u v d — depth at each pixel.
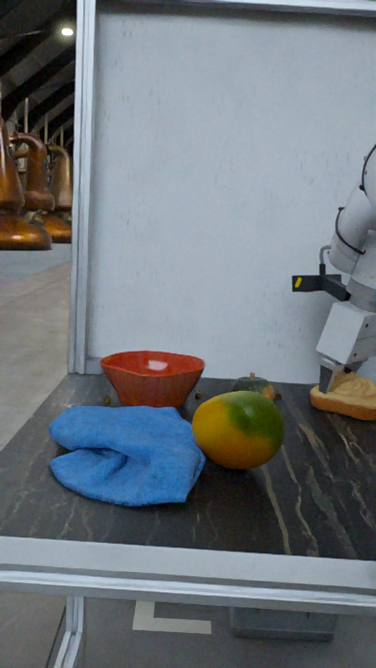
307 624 1.518
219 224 1.087
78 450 0.723
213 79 1.039
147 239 1.096
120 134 1.065
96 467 0.669
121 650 1.459
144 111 1.055
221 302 1.114
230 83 1.042
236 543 0.562
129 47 1.037
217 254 1.097
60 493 0.639
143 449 0.659
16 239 14.022
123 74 1.045
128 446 0.669
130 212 1.091
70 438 0.728
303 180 1.070
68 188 22.182
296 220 1.083
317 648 1.508
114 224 1.095
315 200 1.076
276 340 1.127
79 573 0.566
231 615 1.541
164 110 1.051
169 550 0.548
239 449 0.663
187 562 0.550
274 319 1.120
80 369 1.107
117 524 0.583
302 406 0.996
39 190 18.430
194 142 1.059
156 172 1.072
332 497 0.670
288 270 1.101
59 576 0.575
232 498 0.652
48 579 0.573
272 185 1.076
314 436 0.859
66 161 22.194
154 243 1.095
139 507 0.619
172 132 1.057
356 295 0.917
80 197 1.054
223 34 1.026
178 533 0.573
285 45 1.030
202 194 1.074
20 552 0.552
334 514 0.631
